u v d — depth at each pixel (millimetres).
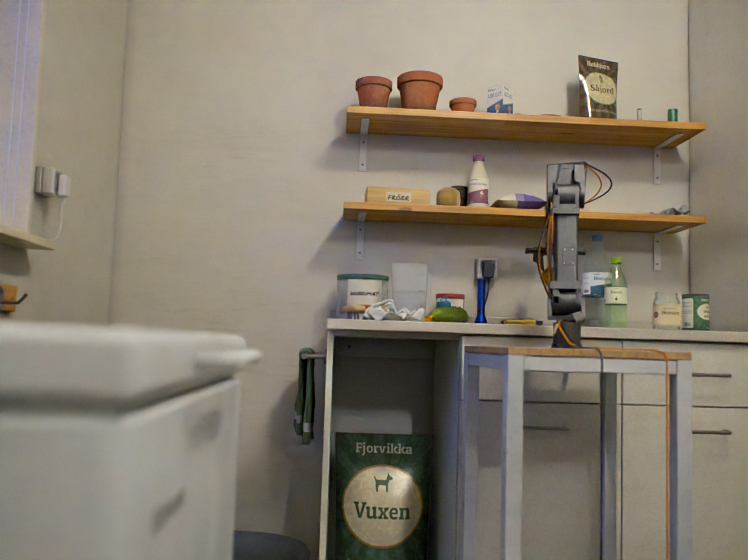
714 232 2233
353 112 2155
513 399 1364
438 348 2210
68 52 1867
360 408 2281
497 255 2363
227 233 2321
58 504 443
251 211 2331
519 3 2437
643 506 1809
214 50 2366
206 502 743
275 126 2357
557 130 2266
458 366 1836
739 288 2082
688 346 1849
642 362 1401
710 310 2240
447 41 2412
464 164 2382
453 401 1892
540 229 2378
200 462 702
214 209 2325
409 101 2229
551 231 1589
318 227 2338
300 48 2383
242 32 2376
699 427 1833
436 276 2347
